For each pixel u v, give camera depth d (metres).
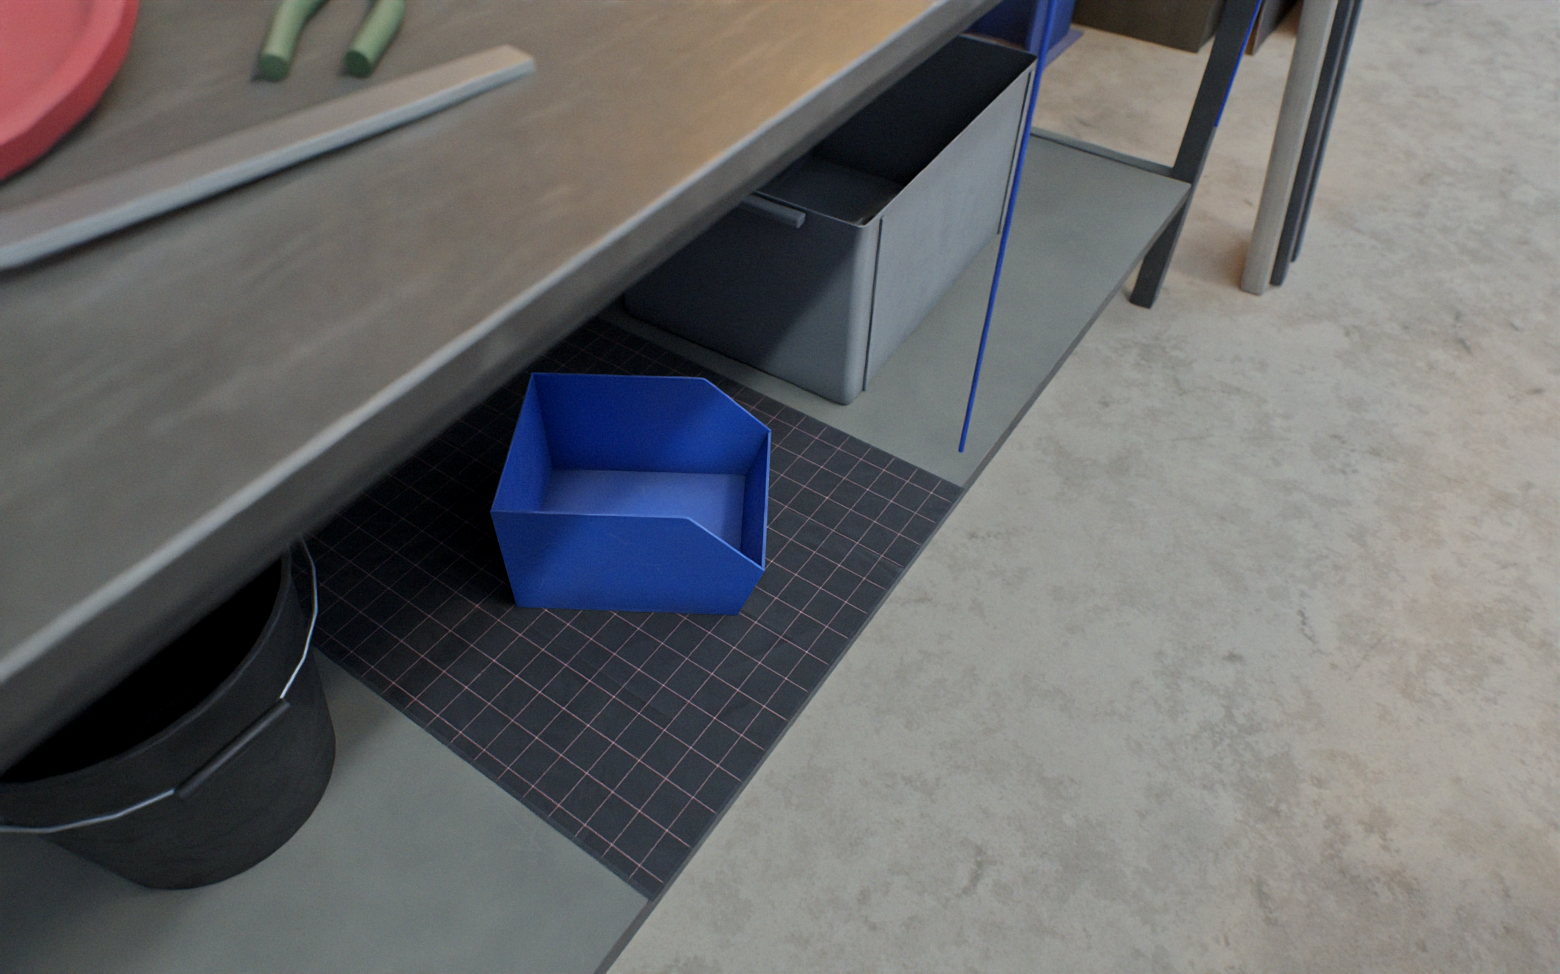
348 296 0.357
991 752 1.220
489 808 0.912
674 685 0.998
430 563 1.106
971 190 1.343
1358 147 2.204
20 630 0.260
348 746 0.956
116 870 0.819
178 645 0.958
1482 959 1.054
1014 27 2.541
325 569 1.102
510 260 0.372
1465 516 1.473
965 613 1.361
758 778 1.200
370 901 0.856
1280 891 1.104
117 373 0.330
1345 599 1.372
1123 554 1.429
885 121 1.567
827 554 1.110
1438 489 1.510
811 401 1.283
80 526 0.284
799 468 1.201
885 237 1.146
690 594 1.032
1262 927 1.078
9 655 0.255
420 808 0.913
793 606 1.063
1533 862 1.123
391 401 0.323
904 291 1.275
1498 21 2.646
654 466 1.185
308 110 0.431
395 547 1.122
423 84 0.451
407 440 0.381
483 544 1.124
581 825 0.900
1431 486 1.514
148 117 0.450
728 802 0.928
